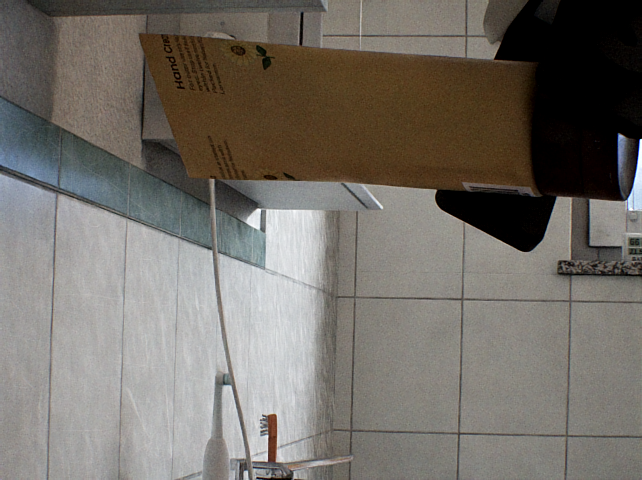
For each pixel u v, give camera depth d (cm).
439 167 38.0
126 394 129.6
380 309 273.6
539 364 268.3
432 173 38.3
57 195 109.5
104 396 122.7
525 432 267.6
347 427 272.7
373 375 272.8
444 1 276.6
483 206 40.1
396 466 270.7
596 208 281.0
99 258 120.8
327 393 263.2
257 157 42.4
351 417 272.8
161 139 136.0
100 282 121.2
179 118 42.5
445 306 271.8
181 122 42.6
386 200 275.1
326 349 260.8
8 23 100.1
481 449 268.6
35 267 104.8
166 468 144.6
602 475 264.8
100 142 123.3
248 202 189.9
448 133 37.4
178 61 40.9
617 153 35.9
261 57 39.4
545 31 46.3
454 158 37.6
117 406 126.7
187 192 151.9
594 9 36.1
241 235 180.8
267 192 176.9
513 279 270.3
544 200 40.8
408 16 277.4
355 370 273.4
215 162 43.4
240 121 41.5
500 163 37.2
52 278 108.7
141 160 136.7
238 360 180.7
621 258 281.6
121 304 127.7
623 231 279.9
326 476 264.0
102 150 120.8
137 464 133.5
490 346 269.9
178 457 149.6
